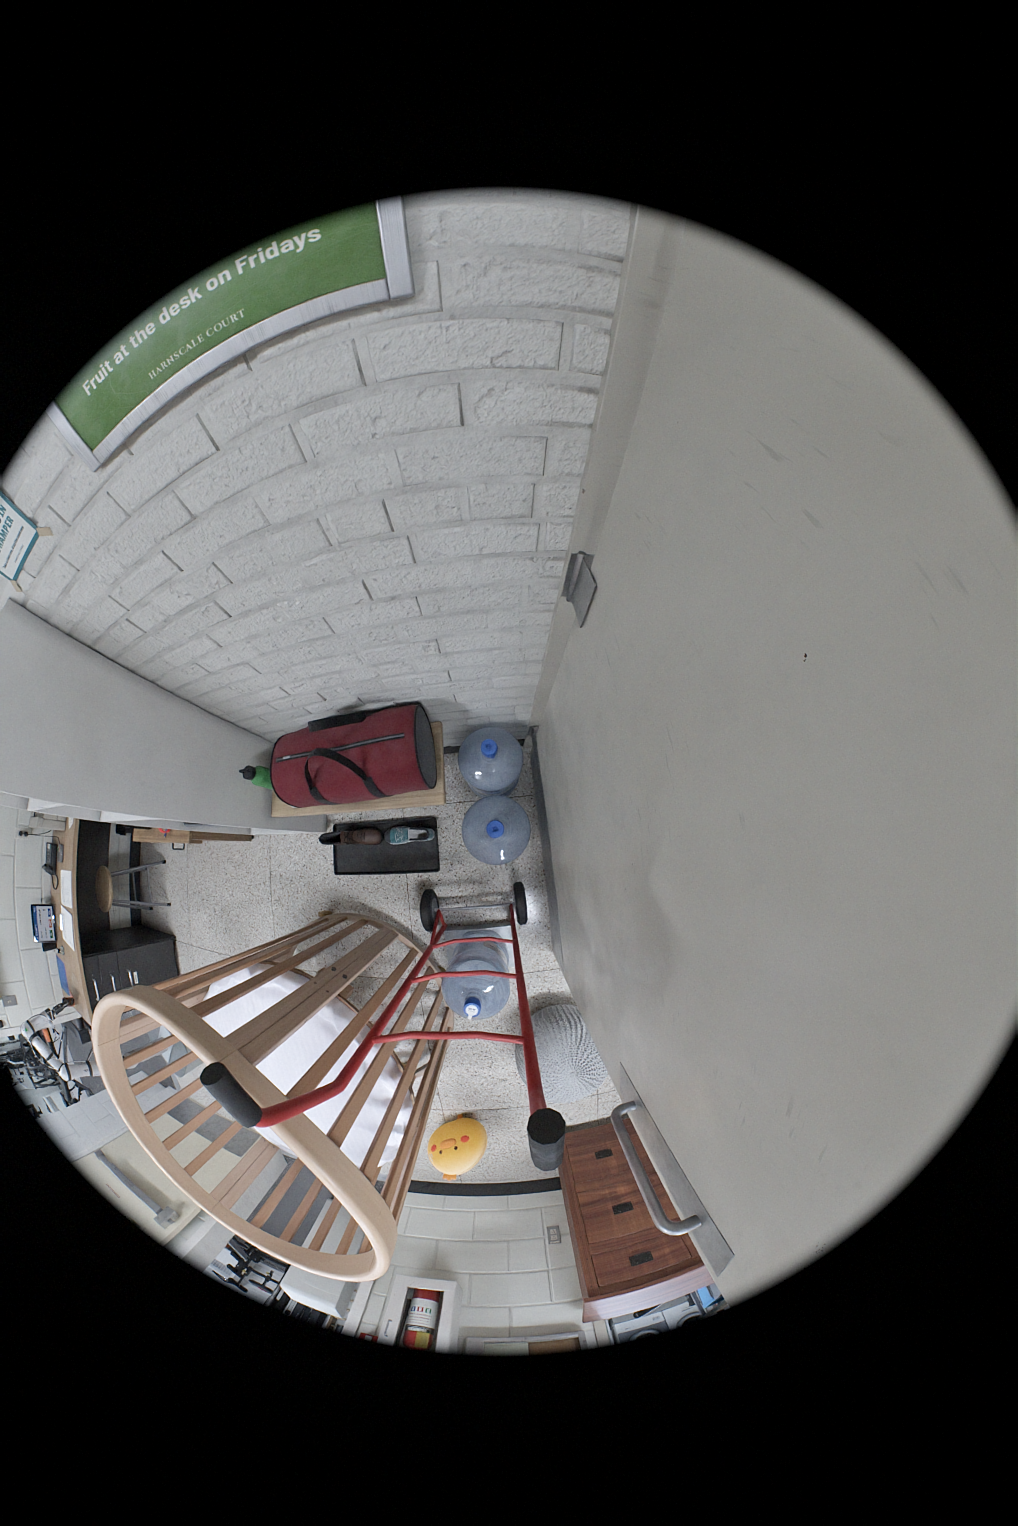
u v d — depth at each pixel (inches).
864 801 3.16
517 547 15.35
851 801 3.47
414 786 31.34
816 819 4.37
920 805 1.98
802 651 4.26
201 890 48.58
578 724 22.97
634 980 14.23
